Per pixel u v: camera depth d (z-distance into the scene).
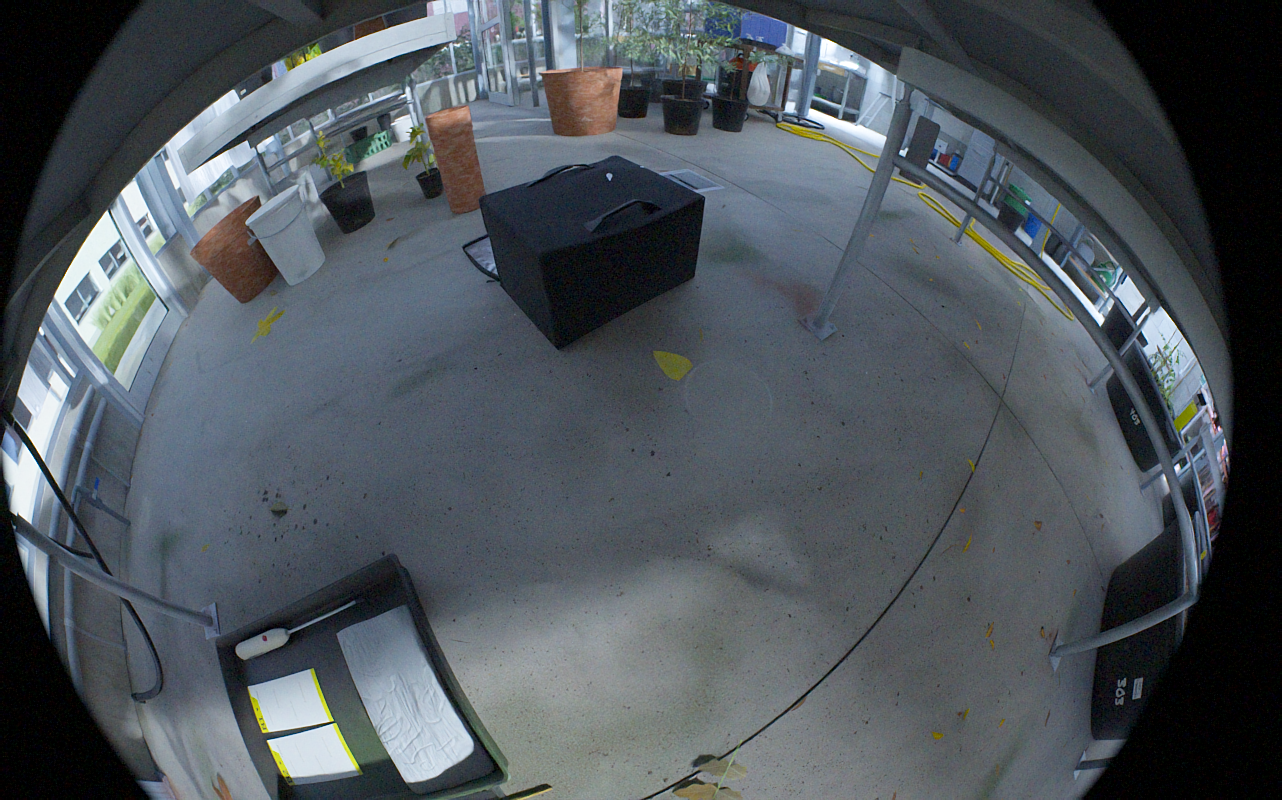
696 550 0.500
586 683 0.385
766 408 0.647
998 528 0.442
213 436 0.594
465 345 0.753
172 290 0.908
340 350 0.763
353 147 2.019
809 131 2.259
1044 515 0.422
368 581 0.437
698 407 0.651
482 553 0.496
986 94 0.184
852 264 0.613
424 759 0.264
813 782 0.250
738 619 0.433
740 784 0.271
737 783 0.273
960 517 0.477
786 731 0.317
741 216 1.109
